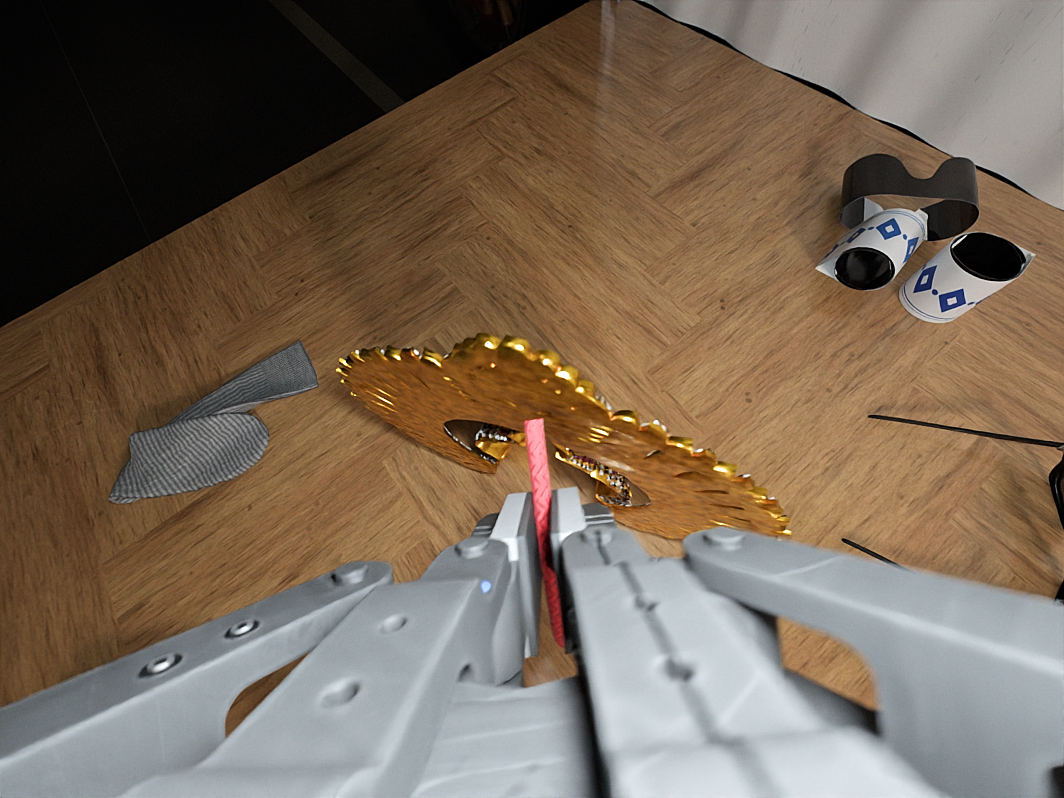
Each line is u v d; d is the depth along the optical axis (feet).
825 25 1.626
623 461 0.573
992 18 1.292
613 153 1.718
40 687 1.099
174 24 7.910
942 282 1.179
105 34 8.010
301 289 1.577
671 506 0.704
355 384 0.748
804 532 1.077
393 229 1.660
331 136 6.045
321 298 1.550
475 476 1.220
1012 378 1.188
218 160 6.067
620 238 1.532
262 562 1.177
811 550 0.184
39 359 1.559
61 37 8.134
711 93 1.812
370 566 0.225
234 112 6.527
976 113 1.427
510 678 0.215
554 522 0.272
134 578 1.193
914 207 1.463
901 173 1.333
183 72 7.164
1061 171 1.352
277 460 1.300
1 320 5.165
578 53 2.025
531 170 1.723
